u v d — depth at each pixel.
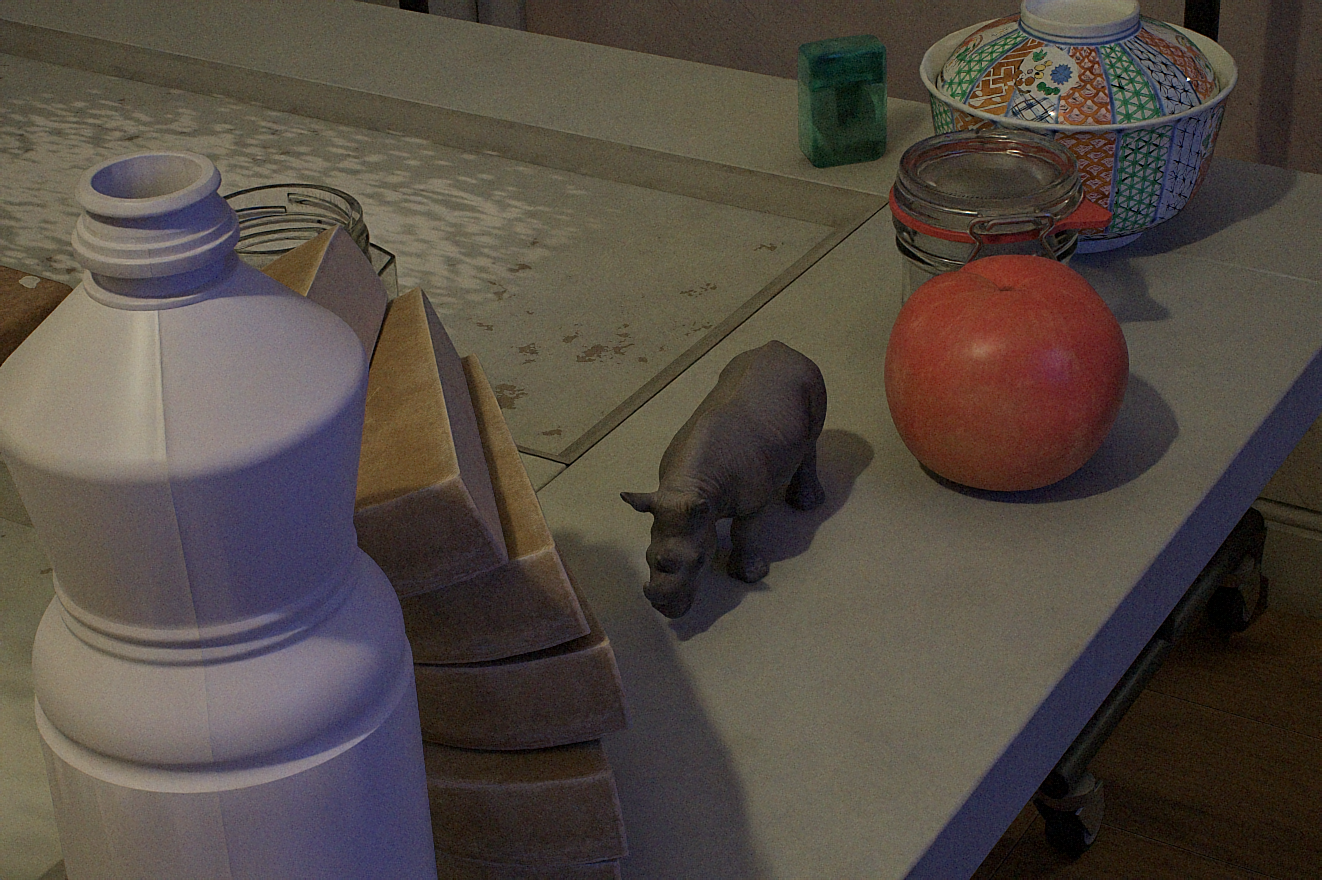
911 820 0.725
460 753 0.669
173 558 0.503
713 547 0.808
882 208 1.094
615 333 1.024
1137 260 1.037
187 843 0.531
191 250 0.495
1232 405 0.928
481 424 0.703
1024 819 2.000
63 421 0.495
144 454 0.489
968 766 0.746
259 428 0.495
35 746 0.792
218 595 0.512
